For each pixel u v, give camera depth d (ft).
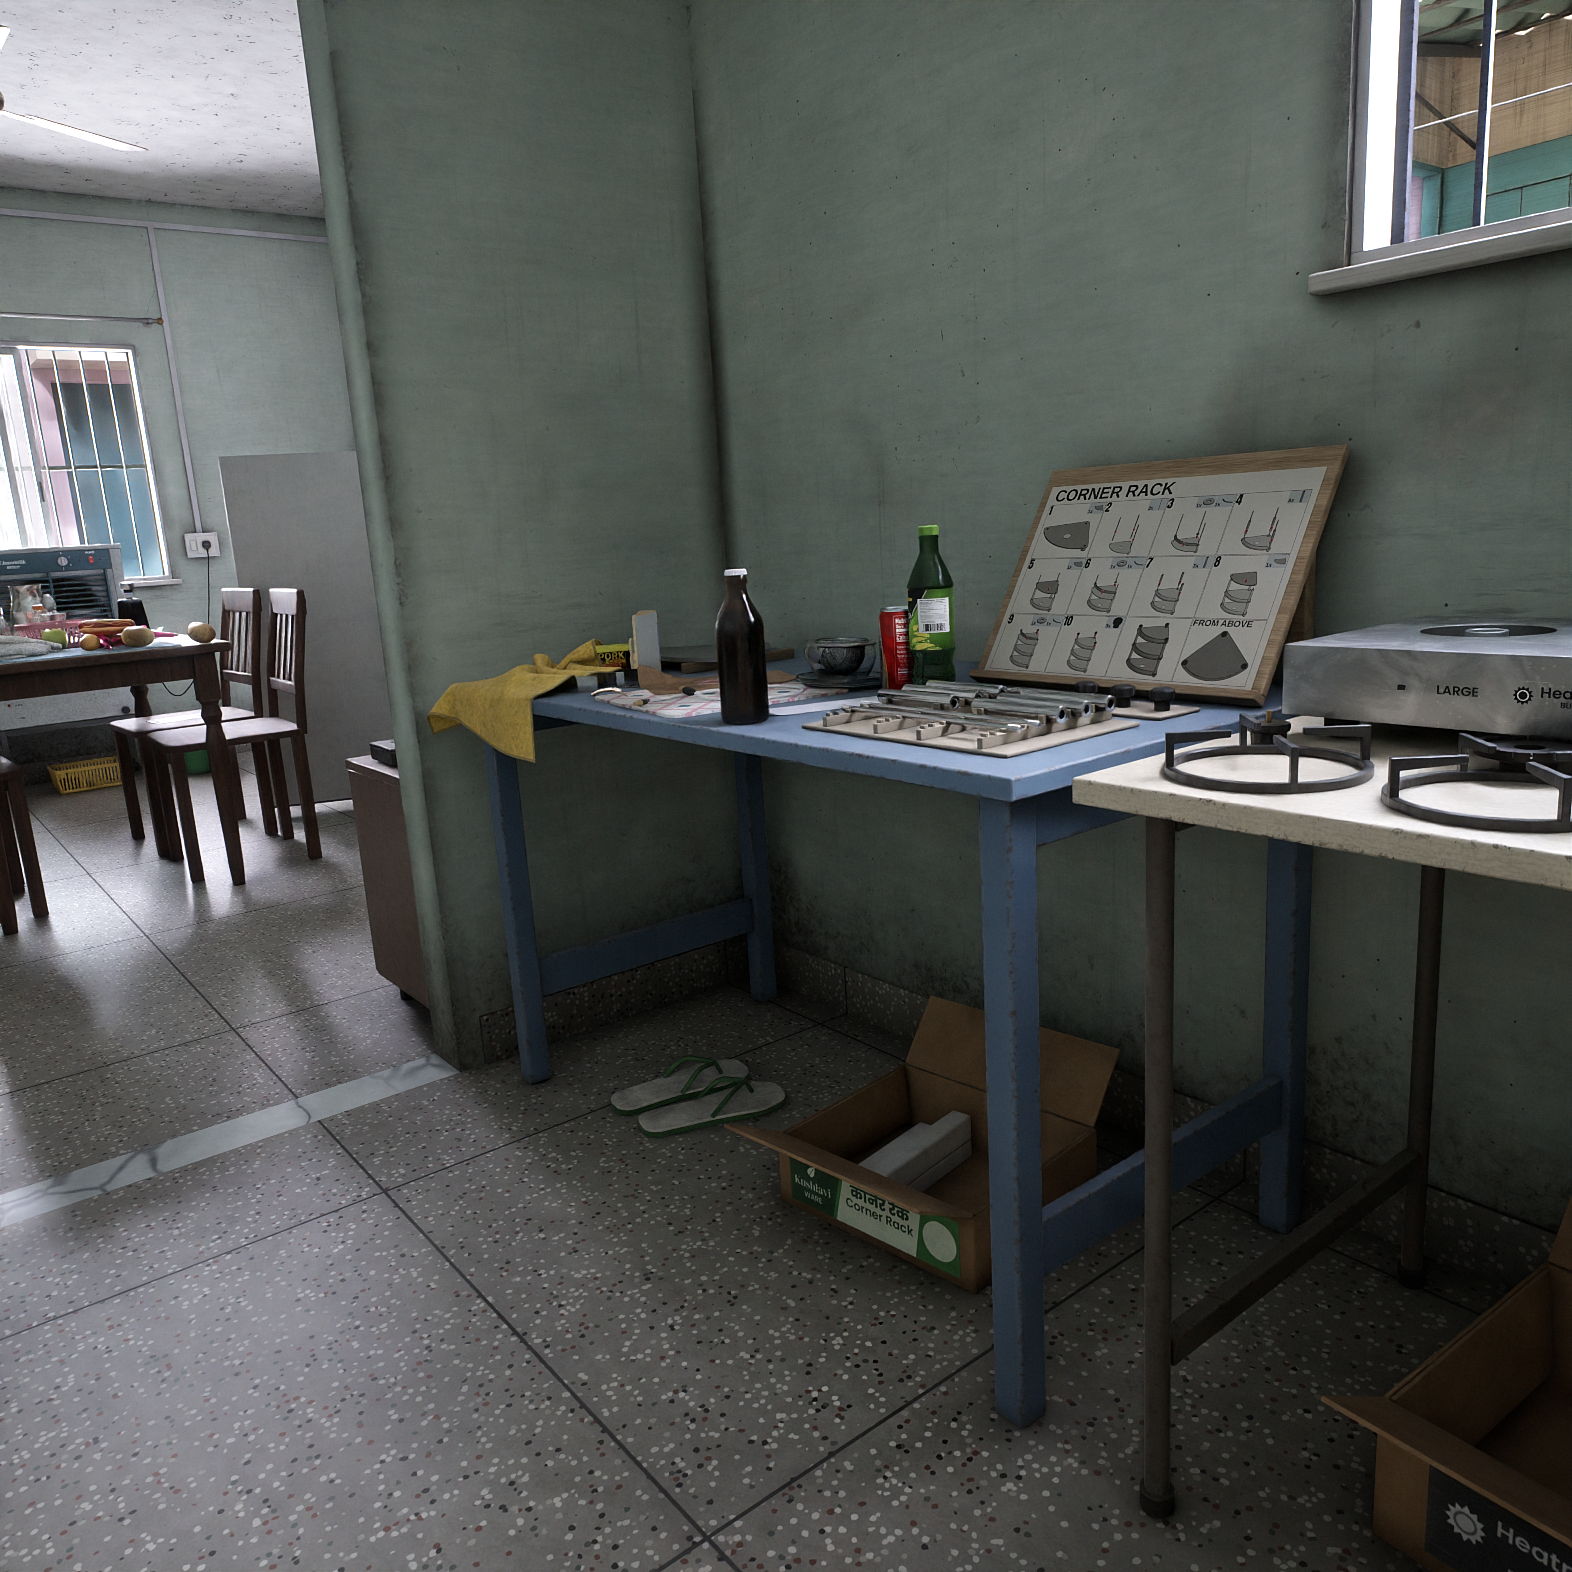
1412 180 14.030
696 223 7.936
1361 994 5.309
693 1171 6.325
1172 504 5.298
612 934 8.254
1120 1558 3.853
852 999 8.140
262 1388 4.883
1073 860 6.454
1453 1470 3.253
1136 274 5.537
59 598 18.391
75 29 12.607
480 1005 7.707
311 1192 6.351
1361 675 3.681
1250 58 4.955
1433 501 4.709
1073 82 5.618
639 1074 7.491
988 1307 5.103
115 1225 6.152
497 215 7.107
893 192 6.605
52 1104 7.580
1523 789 3.092
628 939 7.768
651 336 7.838
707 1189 6.145
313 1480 4.384
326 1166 6.609
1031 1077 4.167
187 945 10.530
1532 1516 3.094
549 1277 5.497
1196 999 5.993
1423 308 4.611
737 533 8.257
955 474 6.618
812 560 7.692
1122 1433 4.369
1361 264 4.668
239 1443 4.589
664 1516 4.127
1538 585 4.475
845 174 6.865
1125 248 5.557
